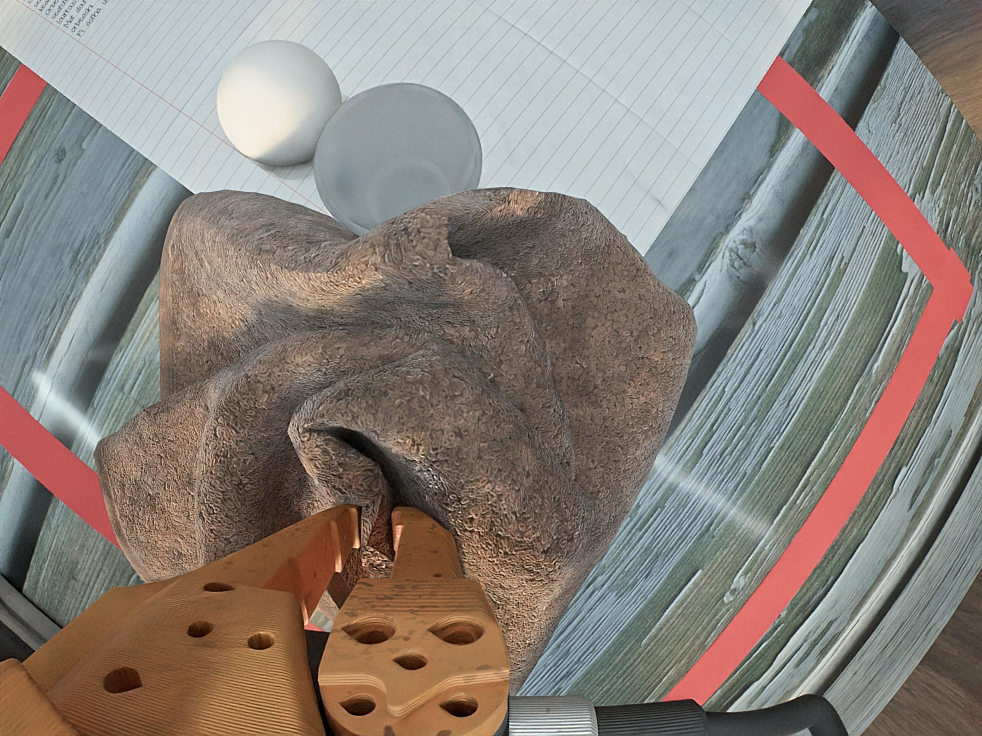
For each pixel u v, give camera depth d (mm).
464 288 113
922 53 197
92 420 177
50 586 181
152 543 170
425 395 116
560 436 143
